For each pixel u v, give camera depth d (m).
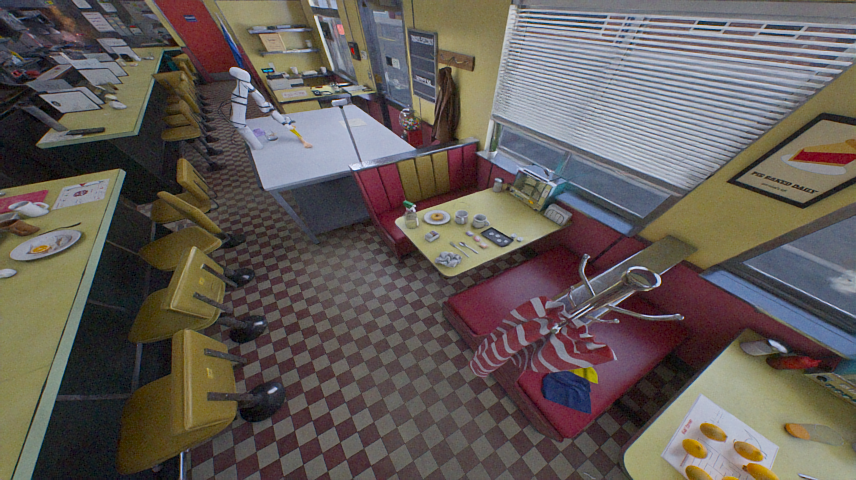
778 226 0.952
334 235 2.600
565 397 1.206
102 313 1.418
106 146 2.430
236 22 3.609
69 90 2.814
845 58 0.710
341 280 2.193
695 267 1.260
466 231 1.678
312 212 2.540
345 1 2.676
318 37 3.947
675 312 1.489
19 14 5.206
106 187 1.730
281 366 1.685
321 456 1.359
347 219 2.465
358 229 2.668
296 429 1.442
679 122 1.039
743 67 0.831
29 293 1.121
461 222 1.667
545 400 1.202
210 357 0.994
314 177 1.886
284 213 2.854
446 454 1.368
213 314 1.340
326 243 2.516
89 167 2.489
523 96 1.559
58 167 3.246
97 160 2.477
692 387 1.017
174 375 0.847
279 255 2.397
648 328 1.465
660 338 1.423
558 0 1.135
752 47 0.791
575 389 1.219
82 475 0.988
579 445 1.398
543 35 1.282
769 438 0.901
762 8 0.739
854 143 0.731
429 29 1.889
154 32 6.767
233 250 2.440
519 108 1.629
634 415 1.464
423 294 2.095
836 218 0.887
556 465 1.338
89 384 1.177
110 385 1.249
